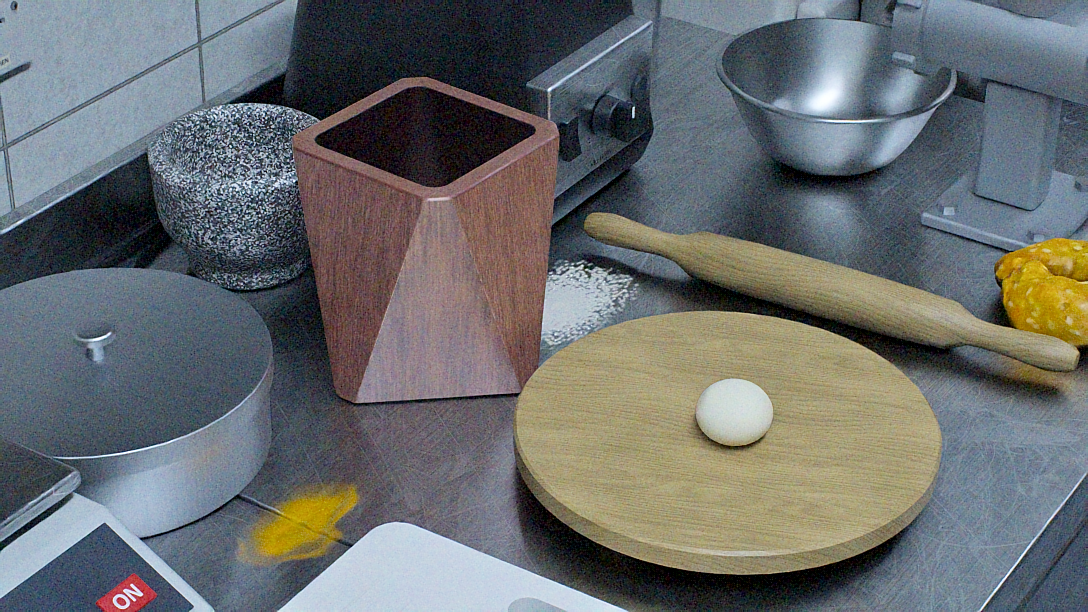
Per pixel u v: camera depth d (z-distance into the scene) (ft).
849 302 4.944
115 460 4.178
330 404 4.725
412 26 5.100
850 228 5.393
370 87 5.226
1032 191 5.369
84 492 4.218
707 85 6.045
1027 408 4.747
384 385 4.701
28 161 5.065
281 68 5.647
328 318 4.688
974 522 4.406
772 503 4.268
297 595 4.124
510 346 4.693
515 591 4.142
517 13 5.009
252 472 4.453
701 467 4.365
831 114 5.831
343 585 4.150
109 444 4.198
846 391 4.598
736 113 5.906
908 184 5.585
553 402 4.549
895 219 5.433
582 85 5.167
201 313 4.595
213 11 5.464
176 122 5.143
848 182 5.590
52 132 5.104
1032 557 4.372
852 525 4.213
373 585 4.152
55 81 5.061
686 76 6.091
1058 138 5.809
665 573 4.257
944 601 4.197
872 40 5.803
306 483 4.486
